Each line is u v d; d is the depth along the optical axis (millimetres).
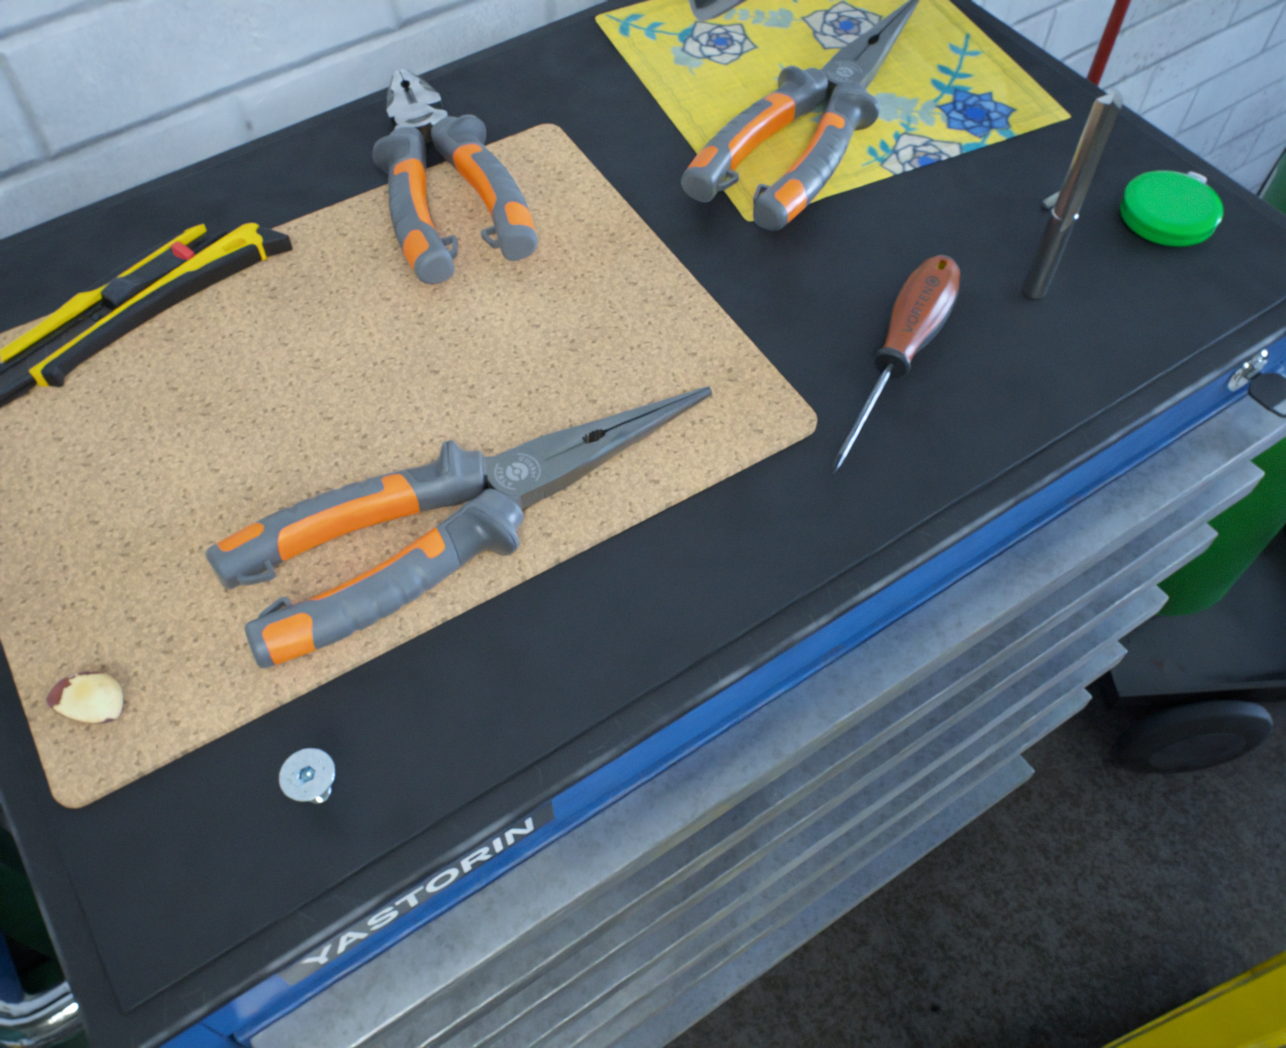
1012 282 588
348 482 519
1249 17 1350
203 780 444
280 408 544
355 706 461
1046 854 1404
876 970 1331
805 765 570
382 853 428
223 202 630
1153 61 1295
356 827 433
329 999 451
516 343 565
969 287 587
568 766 449
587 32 713
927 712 603
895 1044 1287
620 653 473
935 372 555
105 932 413
